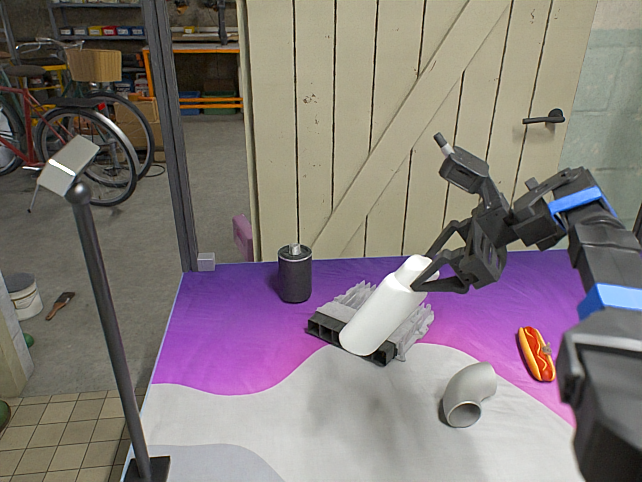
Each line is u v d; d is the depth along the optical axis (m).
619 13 1.456
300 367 0.946
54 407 1.777
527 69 1.383
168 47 1.005
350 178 1.505
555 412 0.851
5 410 1.719
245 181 3.811
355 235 1.598
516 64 1.375
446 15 1.306
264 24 1.291
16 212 3.269
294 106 1.395
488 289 1.194
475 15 1.289
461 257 0.545
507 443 0.793
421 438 0.801
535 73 1.389
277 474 0.740
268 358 0.968
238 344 1.005
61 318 2.246
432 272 0.572
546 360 0.928
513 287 1.202
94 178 3.669
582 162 1.668
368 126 1.433
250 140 1.487
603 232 0.409
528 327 1.013
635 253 0.389
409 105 1.389
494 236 0.558
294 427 0.818
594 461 0.235
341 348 0.996
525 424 0.828
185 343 1.007
